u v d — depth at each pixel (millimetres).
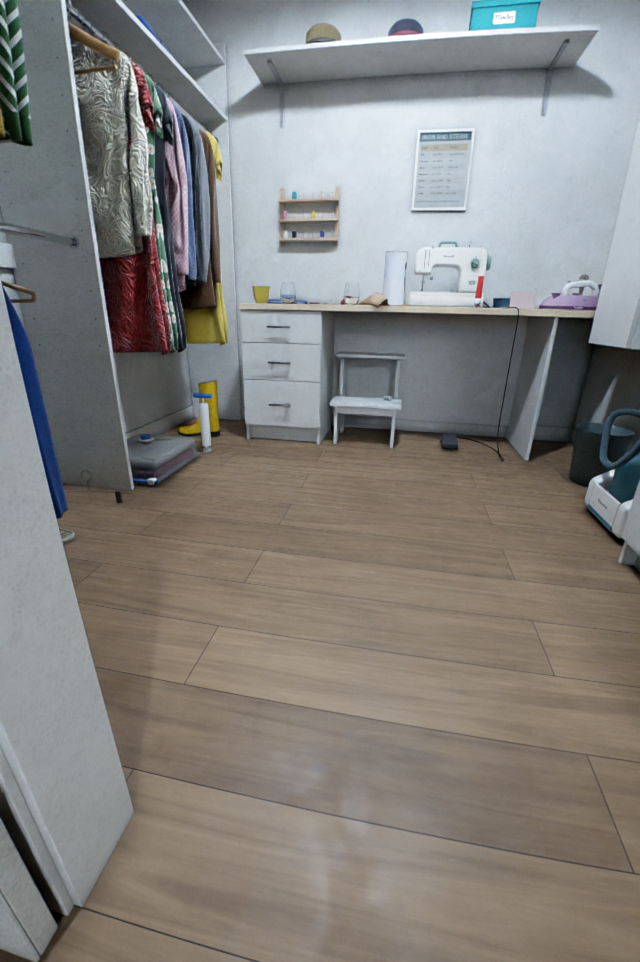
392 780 673
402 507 1654
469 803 640
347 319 2564
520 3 1712
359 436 2612
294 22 2079
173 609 1059
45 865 458
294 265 2526
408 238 2357
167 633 978
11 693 386
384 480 1922
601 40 1883
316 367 2249
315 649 942
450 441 2413
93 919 500
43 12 1174
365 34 2046
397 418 2734
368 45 1850
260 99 2236
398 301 2281
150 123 1392
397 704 810
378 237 2384
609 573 1242
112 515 1540
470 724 770
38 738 423
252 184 2402
